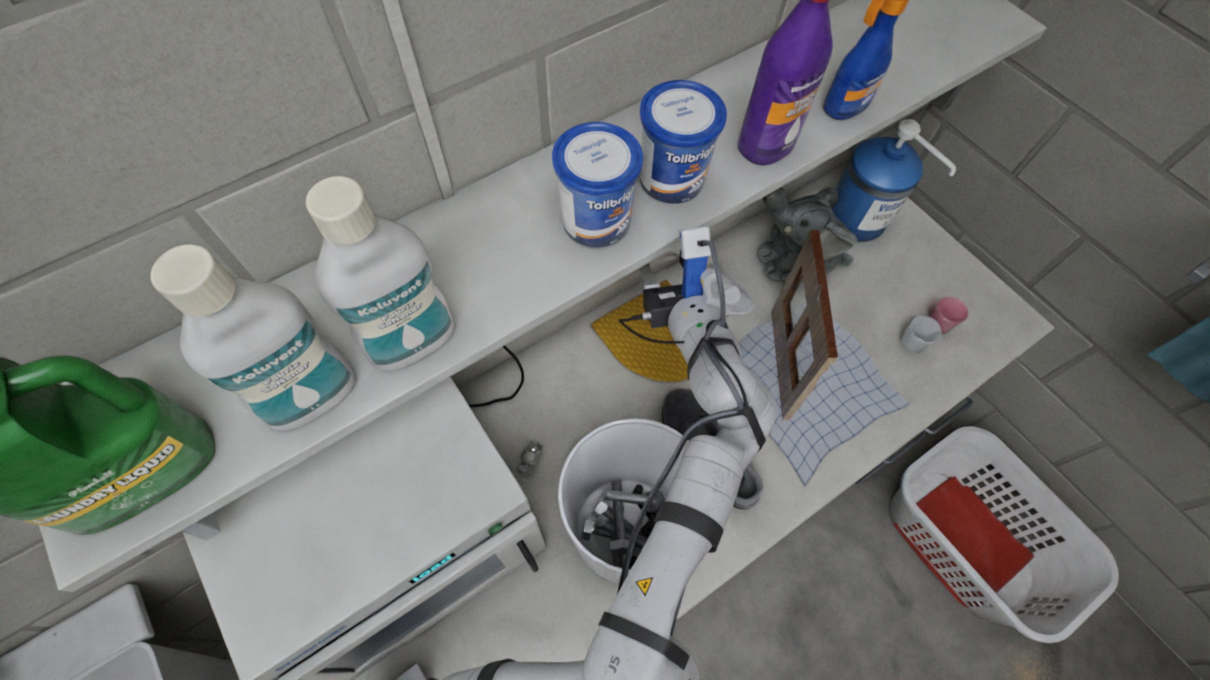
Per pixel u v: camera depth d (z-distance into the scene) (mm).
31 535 928
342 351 772
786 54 761
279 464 709
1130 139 1342
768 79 797
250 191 702
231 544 863
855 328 1400
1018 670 1915
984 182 1677
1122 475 1779
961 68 1018
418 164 814
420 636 1107
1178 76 1220
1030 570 2041
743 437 722
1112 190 1422
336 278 594
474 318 796
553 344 1368
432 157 807
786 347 1281
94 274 670
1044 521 2117
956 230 1829
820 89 991
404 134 765
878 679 1897
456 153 838
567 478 975
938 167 1772
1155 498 1728
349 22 623
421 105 736
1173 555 1772
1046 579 1980
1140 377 1589
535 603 1135
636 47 883
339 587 841
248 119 638
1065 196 1516
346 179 551
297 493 896
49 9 483
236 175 678
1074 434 1845
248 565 851
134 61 541
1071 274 1603
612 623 612
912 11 1079
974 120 1611
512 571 1159
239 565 851
